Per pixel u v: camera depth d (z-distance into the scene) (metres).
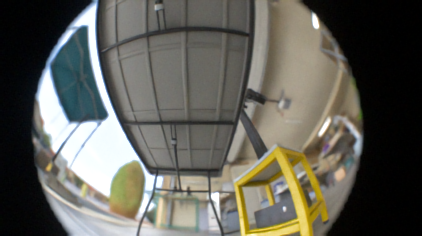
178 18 0.267
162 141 0.720
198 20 0.277
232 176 3.454
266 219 0.315
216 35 0.321
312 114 2.763
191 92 0.497
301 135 3.563
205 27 0.285
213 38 0.330
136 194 3.125
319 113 2.683
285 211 0.250
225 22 0.274
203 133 0.671
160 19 0.262
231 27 0.290
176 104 0.539
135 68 0.400
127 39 0.284
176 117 0.592
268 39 1.228
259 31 1.179
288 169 0.282
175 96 0.509
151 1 0.189
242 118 0.873
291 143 3.902
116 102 0.510
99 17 0.152
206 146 0.752
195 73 0.436
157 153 0.813
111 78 0.412
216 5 0.223
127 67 0.390
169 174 1.021
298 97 2.403
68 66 1.124
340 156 1.419
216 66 0.413
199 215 2.479
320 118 2.840
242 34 0.292
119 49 0.322
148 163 0.924
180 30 0.292
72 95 1.732
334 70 1.244
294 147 4.138
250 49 0.322
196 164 0.911
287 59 1.734
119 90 0.464
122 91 0.470
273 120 3.055
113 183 2.878
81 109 2.014
